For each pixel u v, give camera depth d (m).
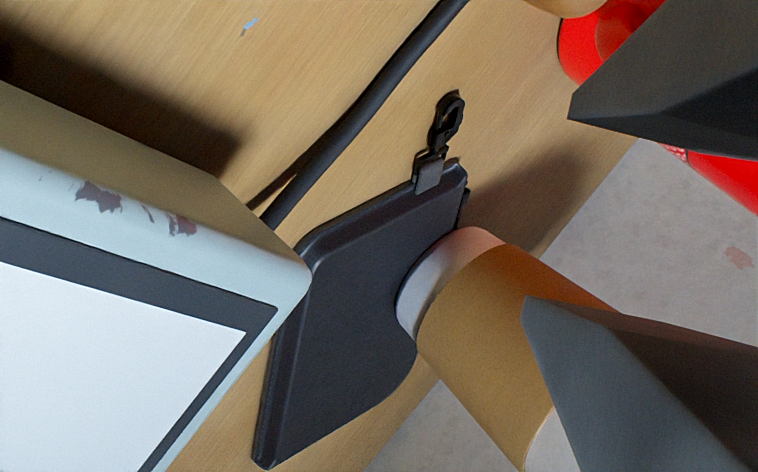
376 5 0.411
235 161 0.415
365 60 0.425
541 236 0.583
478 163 0.510
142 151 0.357
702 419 0.058
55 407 0.329
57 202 0.288
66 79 0.349
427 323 0.499
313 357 0.503
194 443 0.504
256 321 0.365
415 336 0.511
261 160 0.423
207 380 0.366
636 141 0.591
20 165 0.277
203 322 0.347
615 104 0.078
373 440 0.602
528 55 0.484
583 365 0.073
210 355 0.359
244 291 0.355
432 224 0.498
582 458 0.071
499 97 0.490
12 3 0.322
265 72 0.397
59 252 0.296
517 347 0.474
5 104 0.303
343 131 0.432
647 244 0.581
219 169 0.412
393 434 0.612
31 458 0.336
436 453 0.610
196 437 0.503
